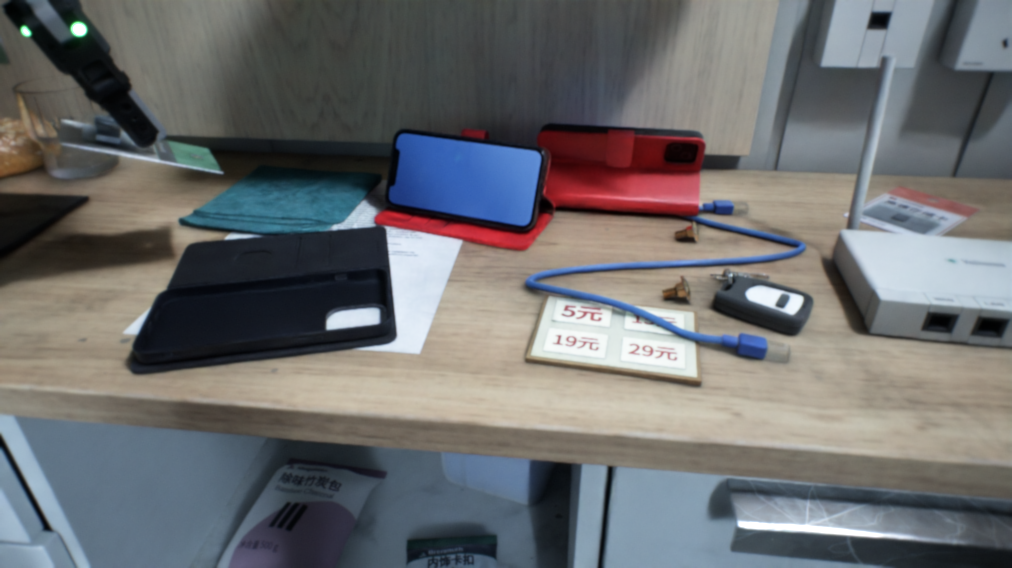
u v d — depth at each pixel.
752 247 0.556
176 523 0.665
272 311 0.463
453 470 0.770
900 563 0.358
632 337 0.435
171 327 0.446
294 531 0.676
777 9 0.636
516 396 0.390
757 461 0.361
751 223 0.597
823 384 0.399
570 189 0.611
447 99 0.701
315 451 0.835
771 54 0.657
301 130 0.738
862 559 0.360
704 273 0.517
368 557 0.700
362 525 0.736
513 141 0.716
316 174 0.681
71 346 0.435
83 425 0.528
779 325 0.442
